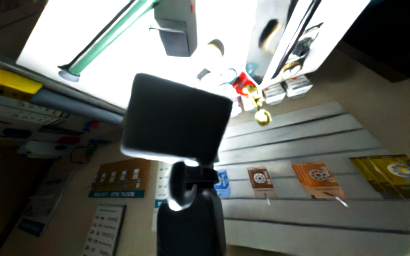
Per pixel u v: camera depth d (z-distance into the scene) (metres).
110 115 0.433
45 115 0.439
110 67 0.276
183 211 0.054
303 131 0.337
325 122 0.323
